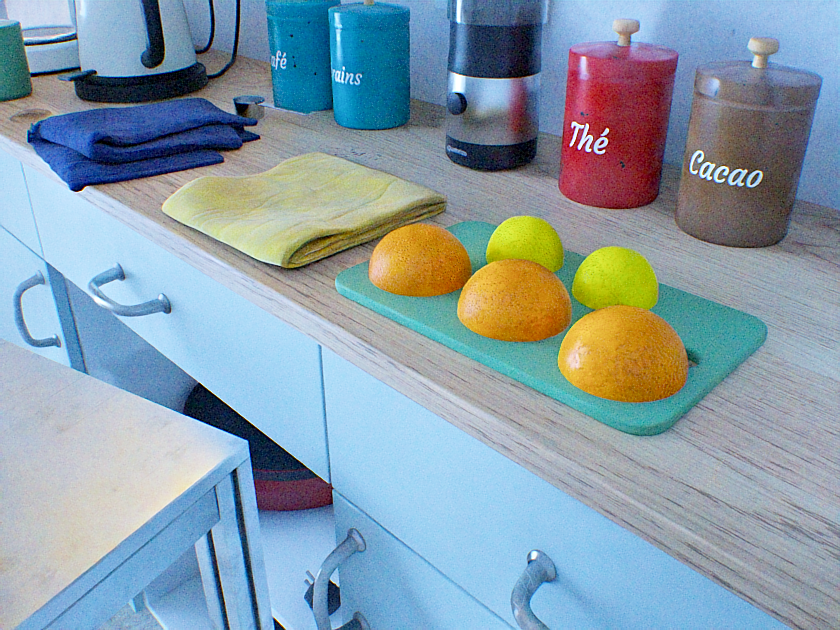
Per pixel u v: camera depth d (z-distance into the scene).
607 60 0.639
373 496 0.573
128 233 0.747
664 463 0.394
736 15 0.710
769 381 0.458
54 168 0.781
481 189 0.740
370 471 0.564
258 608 0.695
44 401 0.666
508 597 0.492
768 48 0.581
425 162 0.811
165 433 0.628
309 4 0.926
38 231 0.968
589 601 0.436
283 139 0.884
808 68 0.681
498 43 0.721
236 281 0.593
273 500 1.003
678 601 0.386
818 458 0.396
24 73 1.058
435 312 0.515
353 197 0.681
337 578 0.937
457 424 0.452
